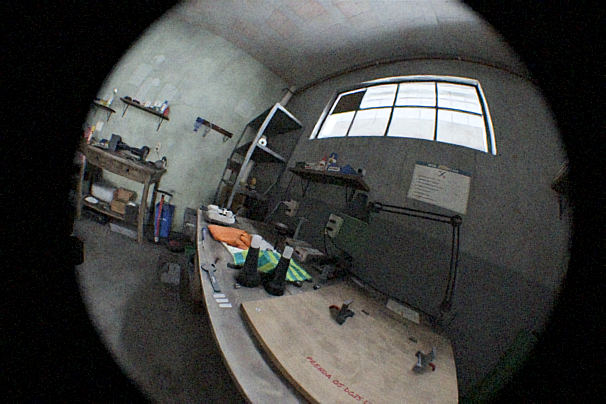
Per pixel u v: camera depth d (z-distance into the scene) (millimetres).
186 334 443
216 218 533
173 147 1101
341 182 794
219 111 1370
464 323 297
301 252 606
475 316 274
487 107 322
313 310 284
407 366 146
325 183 970
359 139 879
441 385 75
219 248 386
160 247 936
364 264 675
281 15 543
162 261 789
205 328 586
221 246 405
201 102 1134
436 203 524
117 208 500
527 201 192
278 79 1719
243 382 82
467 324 285
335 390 99
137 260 558
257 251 299
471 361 173
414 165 622
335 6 404
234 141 1697
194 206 1546
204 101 1156
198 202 1578
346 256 622
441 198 512
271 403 66
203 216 551
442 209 501
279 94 1859
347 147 927
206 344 478
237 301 229
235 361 108
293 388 99
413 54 683
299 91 1788
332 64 1265
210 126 1363
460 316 323
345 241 774
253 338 164
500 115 265
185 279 863
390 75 820
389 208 666
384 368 146
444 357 152
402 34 519
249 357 126
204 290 203
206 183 1598
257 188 1658
